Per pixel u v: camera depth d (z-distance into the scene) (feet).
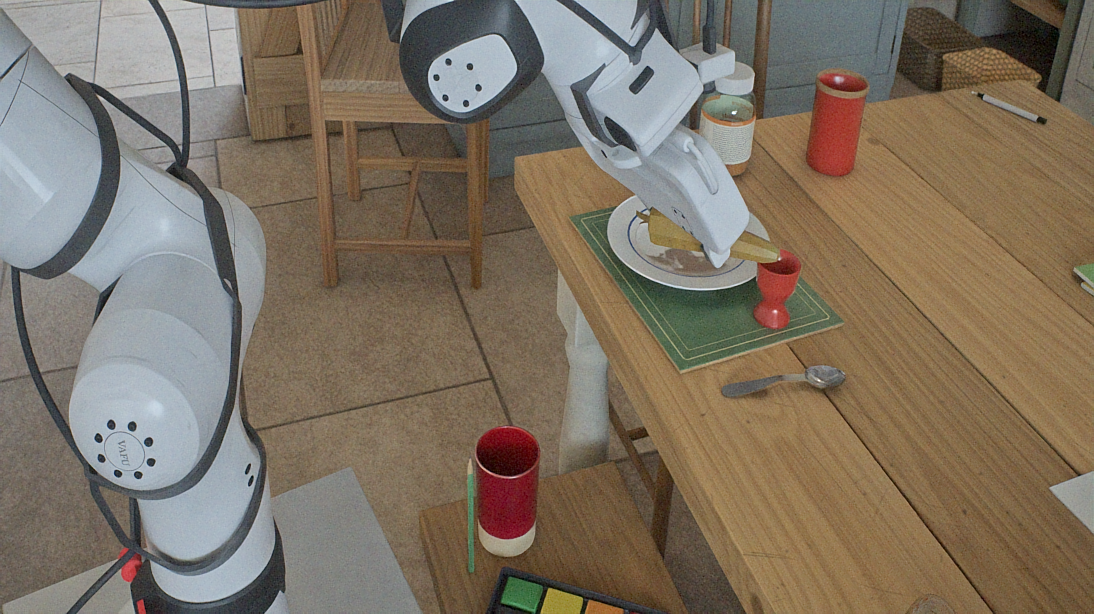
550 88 9.690
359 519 3.748
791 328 3.607
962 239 4.141
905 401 3.351
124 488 2.405
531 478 4.039
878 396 3.366
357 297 8.309
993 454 3.169
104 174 2.391
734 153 4.409
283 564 3.059
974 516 2.964
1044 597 2.744
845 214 4.264
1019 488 3.058
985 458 3.154
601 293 3.765
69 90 2.413
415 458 6.901
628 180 2.876
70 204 2.343
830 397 3.359
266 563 2.932
